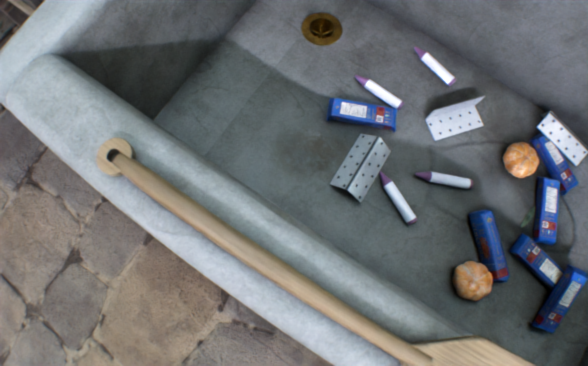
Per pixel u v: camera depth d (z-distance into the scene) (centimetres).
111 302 100.4
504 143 54.6
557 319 44.9
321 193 52.8
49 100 29.2
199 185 27.2
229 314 99.7
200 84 57.3
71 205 107.6
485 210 48.3
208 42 56.4
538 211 50.4
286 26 60.0
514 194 52.5
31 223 106.1
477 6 47.3
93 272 102.7
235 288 25.8
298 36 59.5
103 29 35.5
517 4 42.4
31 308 99.5
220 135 55.1
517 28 45.8
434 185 53.0
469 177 53.2
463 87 57.1
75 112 28.8
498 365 22.7
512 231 51.1
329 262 26.0
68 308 99.4
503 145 54.5
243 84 57.2
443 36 57.2
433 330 24.6
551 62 46.6
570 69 45.1
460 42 55.9
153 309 99.8
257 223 26.5
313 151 54.3
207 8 50.3
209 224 24.8
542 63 47.9
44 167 110.8
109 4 34.2
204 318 99.3
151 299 100.6
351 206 52.3
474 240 50.8
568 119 53.4
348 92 56.8
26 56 30.5
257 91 56.9
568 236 50.7
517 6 42.7
